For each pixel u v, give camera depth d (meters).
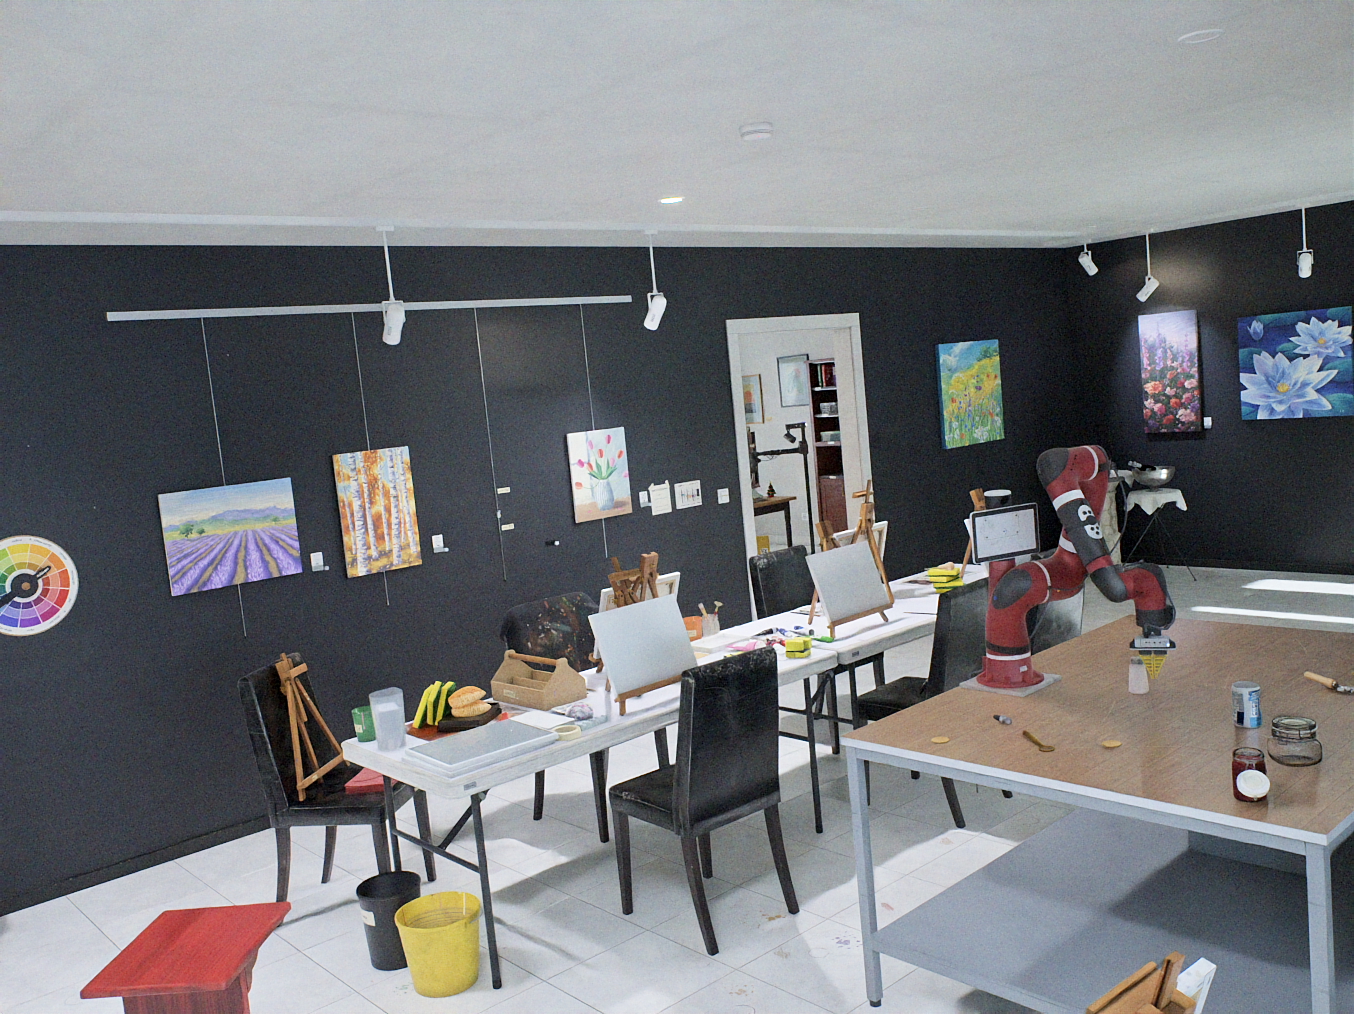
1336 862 3.616
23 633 4.819
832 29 2.871
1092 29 3.104
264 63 2.699
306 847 5.228
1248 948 3.165
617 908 4.309
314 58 2.698
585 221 5.703
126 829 5.107
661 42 2.840
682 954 3.915
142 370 5.118
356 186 4.265
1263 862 3.632
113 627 5.058
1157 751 3.032
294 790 4.412
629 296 6.872
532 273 6.444
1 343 4.760
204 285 5.286
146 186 3.913
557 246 6.551
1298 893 3.443
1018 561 5.803
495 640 6.327
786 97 3.535
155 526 5.165
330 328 5.682
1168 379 9.456
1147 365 9.570
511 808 5.471
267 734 4.350
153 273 5.142
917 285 8.680
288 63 2.717
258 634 5.475
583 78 3.097
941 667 4.677
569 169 4.338
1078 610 5.571
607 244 6.692
